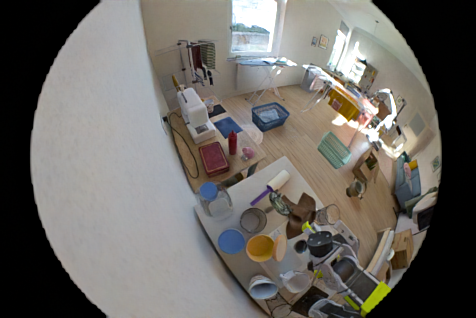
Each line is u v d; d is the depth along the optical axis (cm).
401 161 130.8
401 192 91.4
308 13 118.6
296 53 219.6
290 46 196.8
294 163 167.1
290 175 54.0
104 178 8.5
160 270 8.9
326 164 167.3
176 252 15.7
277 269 32.4
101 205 6.5
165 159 43.7
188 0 63.3
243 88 235.3
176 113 106.7
